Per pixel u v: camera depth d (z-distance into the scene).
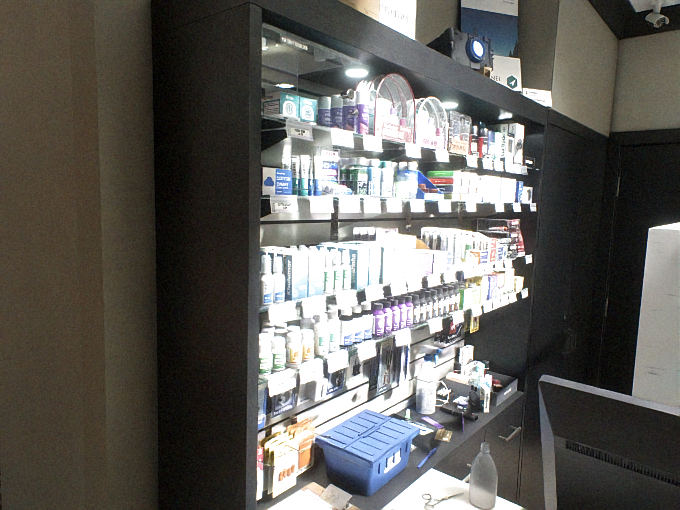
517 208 2.231
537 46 2.158
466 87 1.536
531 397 2.366
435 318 2.140
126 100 1.053
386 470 1.482
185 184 1.039
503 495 2.190
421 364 2.125
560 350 2.686
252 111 0.898
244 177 0.913
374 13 1.254
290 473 1.405
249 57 0.881
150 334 1.149
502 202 1.925
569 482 0.886
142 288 1.122
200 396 1.060
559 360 2.689
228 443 1.006
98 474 1.134
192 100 1.001
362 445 1.470
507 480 2.213
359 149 1.647
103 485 1.120
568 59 2.265
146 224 1.114
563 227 2.501
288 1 0.939
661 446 0.765
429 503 1.409
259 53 0.897
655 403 0.782
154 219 1.128
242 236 0.930
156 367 1.170
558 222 2.427
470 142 1.700
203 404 1.055
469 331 2.427
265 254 1.114
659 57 2.857
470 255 1.820
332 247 1.287
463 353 2.340
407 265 1.421
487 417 1.992
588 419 0.830
